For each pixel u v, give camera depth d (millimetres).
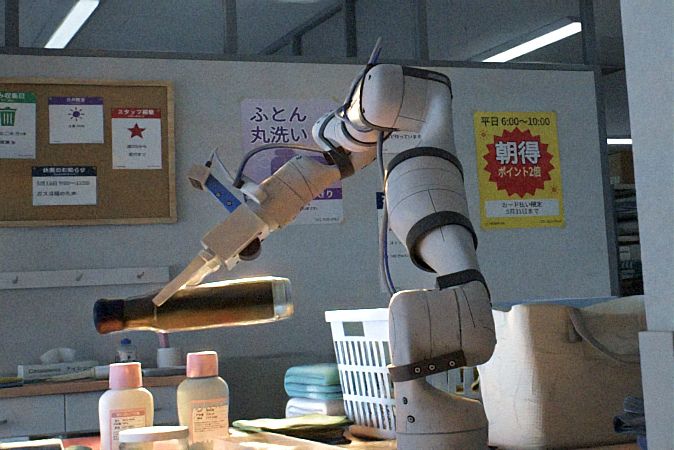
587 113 5535
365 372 2621
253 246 1929
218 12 6332
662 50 666
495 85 5373
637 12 687
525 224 5318
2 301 4433
